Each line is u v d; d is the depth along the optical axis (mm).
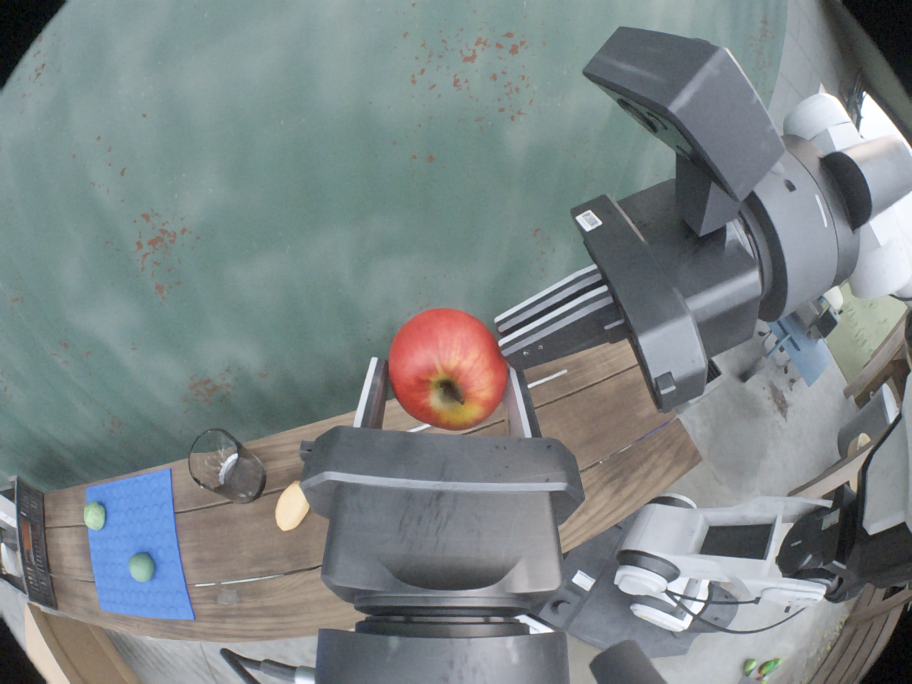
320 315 542
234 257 398
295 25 208
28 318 219
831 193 69
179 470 424
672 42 56
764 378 1443
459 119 367
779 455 1168
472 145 410
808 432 1228
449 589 87
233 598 325
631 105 88
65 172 158
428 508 114
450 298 633
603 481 459
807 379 1112
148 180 251
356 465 121
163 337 432
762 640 625
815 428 1238
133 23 86
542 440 139
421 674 58
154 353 437
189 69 182
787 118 95
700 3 225
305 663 727
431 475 122
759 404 1345
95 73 100
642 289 122
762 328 1675
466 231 531
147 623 252
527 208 536
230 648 696
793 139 82
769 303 118
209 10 141
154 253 329
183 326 430
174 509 385
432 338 170
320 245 453
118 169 218
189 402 576
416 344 171
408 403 181
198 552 355
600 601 768
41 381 305
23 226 142
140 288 353
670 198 137
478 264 603
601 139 457
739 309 106
